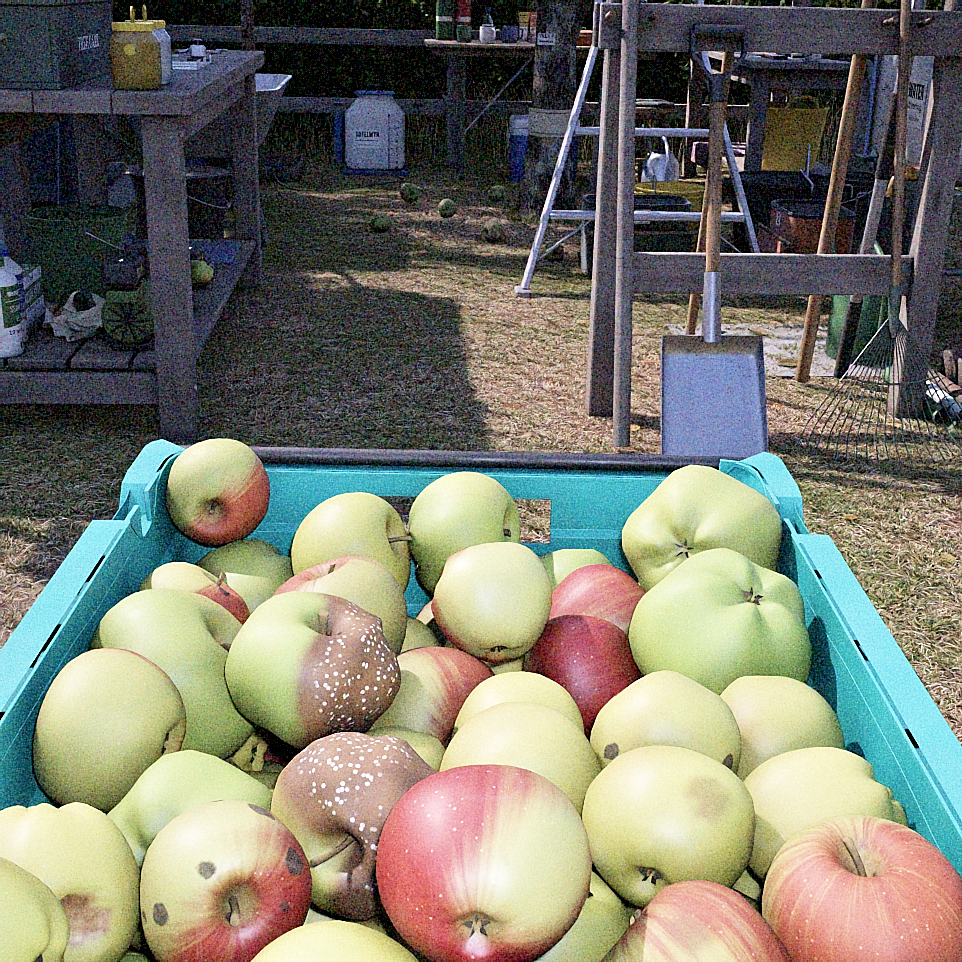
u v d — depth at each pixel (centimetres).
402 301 460.3
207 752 61.6
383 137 734.6
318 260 517.4
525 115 735.9
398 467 84.7
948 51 311.1
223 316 431.4
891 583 249.6
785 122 633.4
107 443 313.0
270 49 820.5
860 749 58.8
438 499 78.9
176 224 296.8
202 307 367.1
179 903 44.0
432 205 648.2
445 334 415.1
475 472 80.8
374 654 58.5
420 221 606.7
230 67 368.3
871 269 333.2
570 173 615.6
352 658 57.4
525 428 329.9
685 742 53.2
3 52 284.9
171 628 61.1
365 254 533.7
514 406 347.3
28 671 56.5
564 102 597.9
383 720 61.9
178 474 78.3
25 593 239.4
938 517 281.2
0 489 282.8
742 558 65.2
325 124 822.2
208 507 79.3
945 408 316.5
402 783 49.0
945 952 42.3
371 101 730.9
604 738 54.5
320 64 812.8
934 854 45.0
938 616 235.7
